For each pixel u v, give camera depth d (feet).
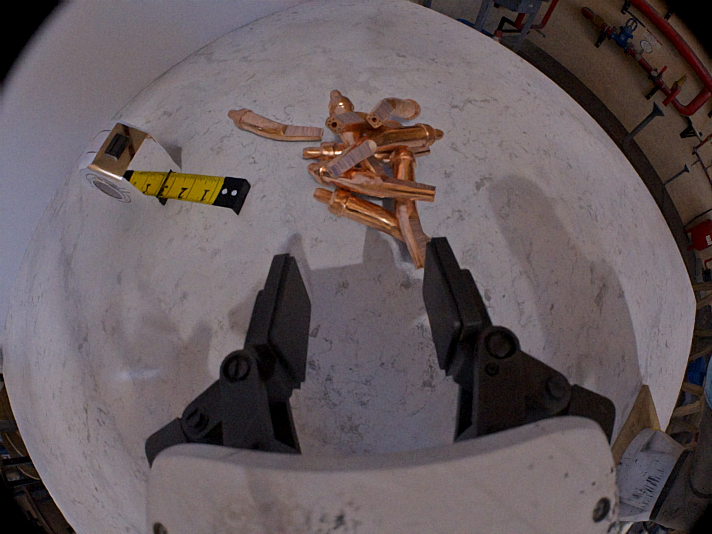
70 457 0.361
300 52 0.775
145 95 0.732
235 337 0.545
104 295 0.537
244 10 0.767
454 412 0.531
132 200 0.522
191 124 0.676
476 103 0.742
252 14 0.826
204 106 0.696
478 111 0.732
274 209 0.614
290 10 0.908
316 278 0.582
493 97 0.762
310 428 0.511
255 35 0.825
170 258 0.574
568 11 3.350
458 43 0.858
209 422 0.190
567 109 0.814
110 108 0.651
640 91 3.477
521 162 0.693
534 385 0.187
